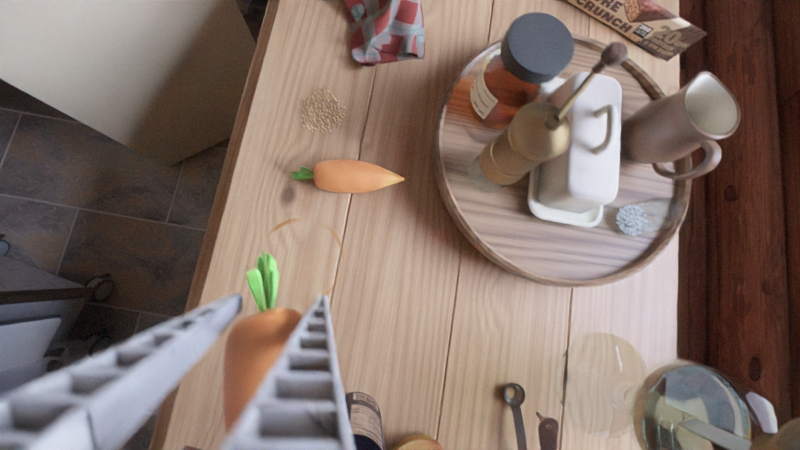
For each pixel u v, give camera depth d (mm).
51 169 1112
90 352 968
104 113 790
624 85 432
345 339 390
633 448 396
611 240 395
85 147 1134
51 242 1075
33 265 1059
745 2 760
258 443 65
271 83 434
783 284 616
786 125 647
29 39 567
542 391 398
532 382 399
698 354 742
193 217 1126
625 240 397
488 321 407
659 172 380
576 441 392
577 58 433
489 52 415
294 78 438
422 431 380
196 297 411
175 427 360
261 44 473
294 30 450
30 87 641
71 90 693
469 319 405
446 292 409
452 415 386
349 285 400
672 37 455
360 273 404
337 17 458
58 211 1092
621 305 424
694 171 339
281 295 392
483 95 357
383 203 420
